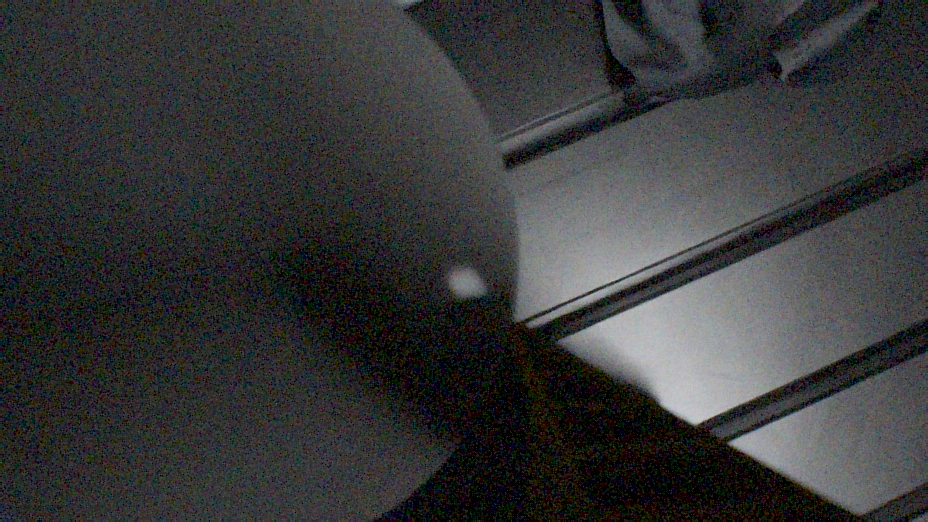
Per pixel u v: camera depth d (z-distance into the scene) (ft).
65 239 0.272
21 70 0.265
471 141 0.280
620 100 0.698
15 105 0.266
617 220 0.671
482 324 0.288
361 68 0.274
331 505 0.292
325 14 0.271
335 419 0.288
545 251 0.669
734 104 0.667
